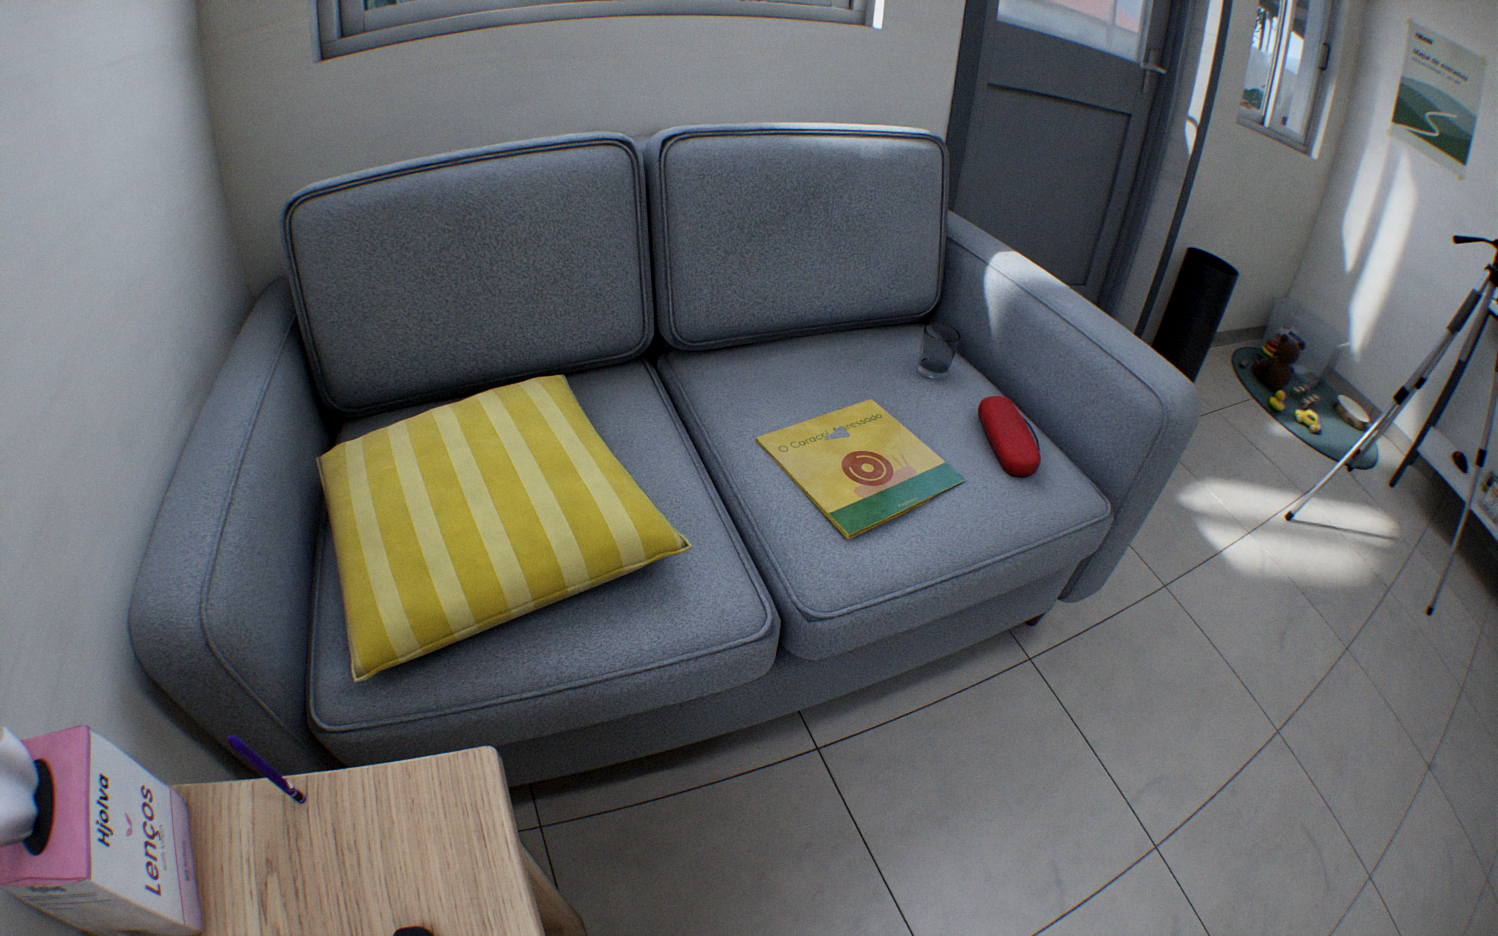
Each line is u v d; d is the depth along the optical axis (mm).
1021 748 962
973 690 1056
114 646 402
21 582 281
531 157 783
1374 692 934
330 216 704
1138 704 1010
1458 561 1236
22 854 148
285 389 719
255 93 715
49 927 159
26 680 257
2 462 276
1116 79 1387
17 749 181
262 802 336
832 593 699
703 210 893
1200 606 1185
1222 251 1816
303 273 730
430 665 585
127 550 465
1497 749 666
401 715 557
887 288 1042
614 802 887
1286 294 2215
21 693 246
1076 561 844
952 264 1102
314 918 281
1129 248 1766
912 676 1080
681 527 749
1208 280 1587
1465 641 977
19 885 132
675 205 890
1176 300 1724
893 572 719
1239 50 1249
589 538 619
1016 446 830
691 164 860
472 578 569
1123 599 1208
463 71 847
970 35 1065
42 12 225
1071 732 978
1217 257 1669
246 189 807
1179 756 914
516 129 946
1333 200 1821
